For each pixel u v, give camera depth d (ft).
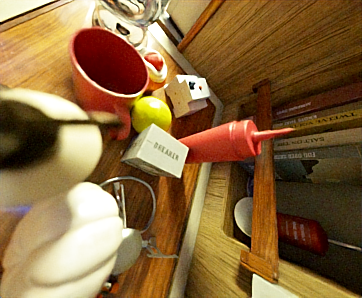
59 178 0.223
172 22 1.167
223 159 0.538
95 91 0.405
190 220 0.905
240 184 1.094
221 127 0.533
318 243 0.756
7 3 0.520
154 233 0.726
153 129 0.512
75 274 0.266
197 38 1.060
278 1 0.761
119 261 0.444
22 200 0.202
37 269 0.251
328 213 0.997
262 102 1.049
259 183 0.739
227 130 0.488
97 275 0.304
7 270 0.316
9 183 0.182
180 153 0.579
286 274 0.521
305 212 1.092
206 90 0.930
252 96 1.253
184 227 0.861
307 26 0.806
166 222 0.786
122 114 0.460
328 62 0.860
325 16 0.751
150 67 0.652
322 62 0.889
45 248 0.267
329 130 0.797
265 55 1.004
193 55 1.186
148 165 0.524
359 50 0.767
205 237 0.856
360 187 0.949
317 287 0.455
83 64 0.515
